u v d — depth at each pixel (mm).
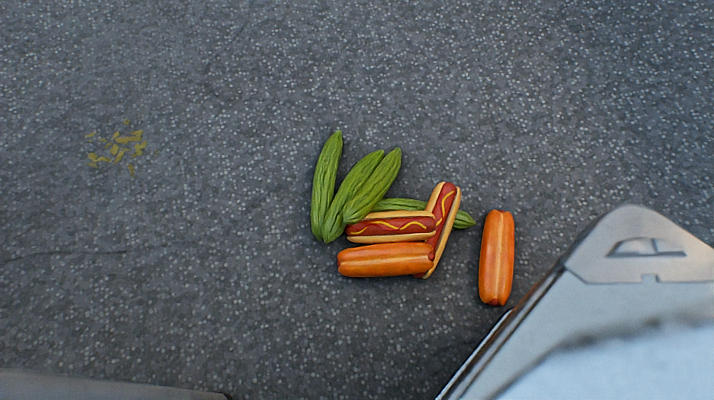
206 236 774
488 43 900
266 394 685
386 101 860
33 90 882
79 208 797
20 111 866
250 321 722
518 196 786
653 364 357
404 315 720
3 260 768
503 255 717
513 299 725
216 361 703
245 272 750
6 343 723
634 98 847
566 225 766
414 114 849
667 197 779
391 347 703
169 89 879
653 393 350
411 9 934
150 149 835
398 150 807
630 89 854
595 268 381
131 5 950
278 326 719
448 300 726
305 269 750
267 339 712
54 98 875
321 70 888
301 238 769
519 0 933
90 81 888
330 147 793
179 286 745
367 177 769
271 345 709
